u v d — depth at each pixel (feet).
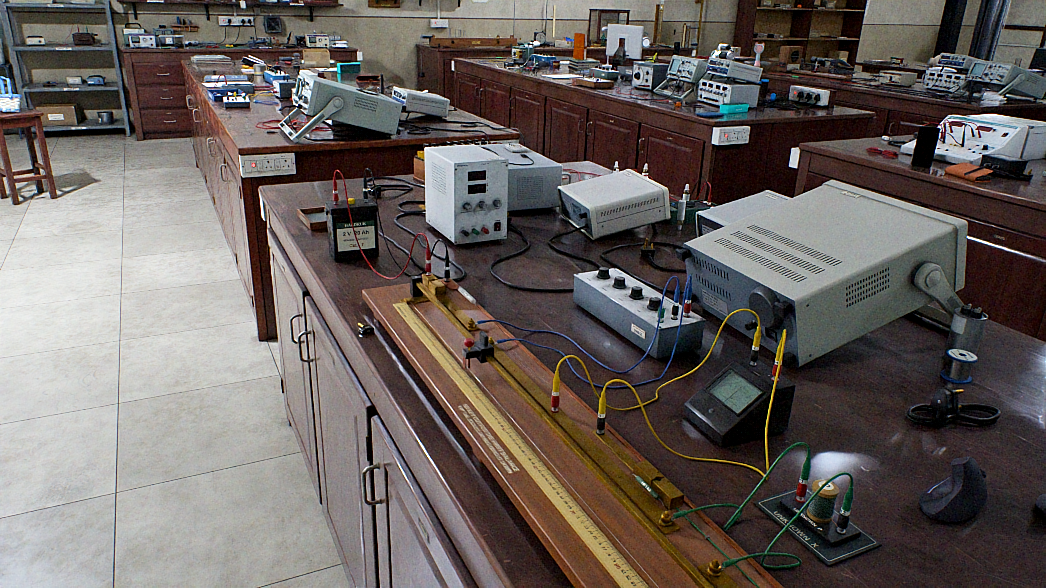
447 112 12.570
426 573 3.859
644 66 17.262
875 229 4.662
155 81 24.297
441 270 5.823
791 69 22.649
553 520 2.945
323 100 10.295
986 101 16.920
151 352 10.716
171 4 25.849
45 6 23.136
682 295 5.236
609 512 3.000
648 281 5.734
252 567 6.834
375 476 4.695
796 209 5.148
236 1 26.274
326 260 5.957
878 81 20.420
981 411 4.045
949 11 35.225
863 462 3.563
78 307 12.101
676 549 2.648
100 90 25.824
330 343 5.513
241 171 10.037
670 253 6.374
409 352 4.273
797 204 5.212
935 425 3.880
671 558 2.765
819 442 3.714
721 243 5.012
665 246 6.548
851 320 4.407
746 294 4.602
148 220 16.584
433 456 3.505
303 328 6.613
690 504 3.053
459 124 12.148
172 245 15.068
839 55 38.679
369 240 5.967
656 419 3.870
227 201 12.816
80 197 18.154
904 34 41.474
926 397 4.171
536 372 4.086
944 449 3.688
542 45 31.255
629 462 3.308
